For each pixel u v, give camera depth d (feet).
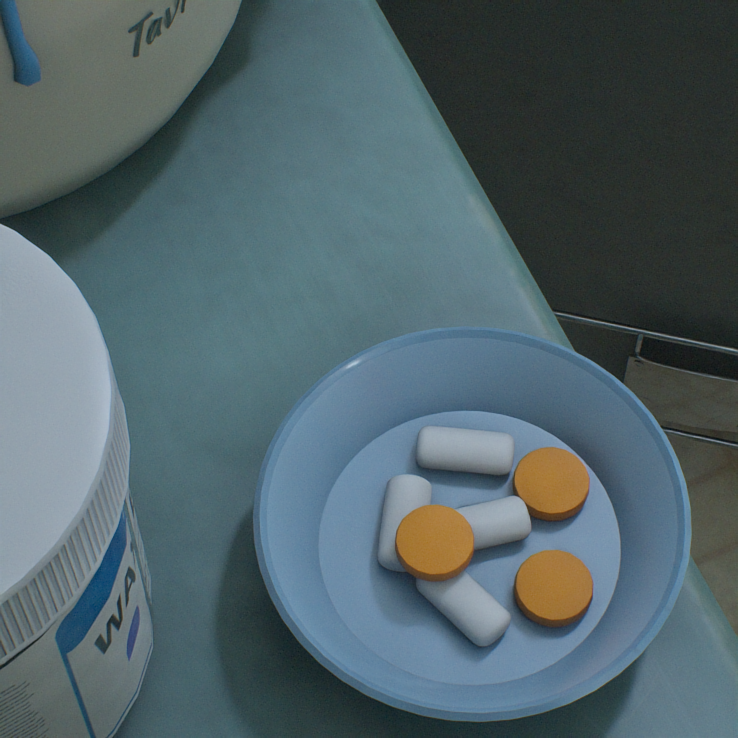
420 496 1.291
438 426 1.322
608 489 1.313
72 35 1.272
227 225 1.443
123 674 1.201
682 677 1.276
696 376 3.729
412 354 1.322
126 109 1.366
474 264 1.427
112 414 1.029
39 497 1.001
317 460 1.305
